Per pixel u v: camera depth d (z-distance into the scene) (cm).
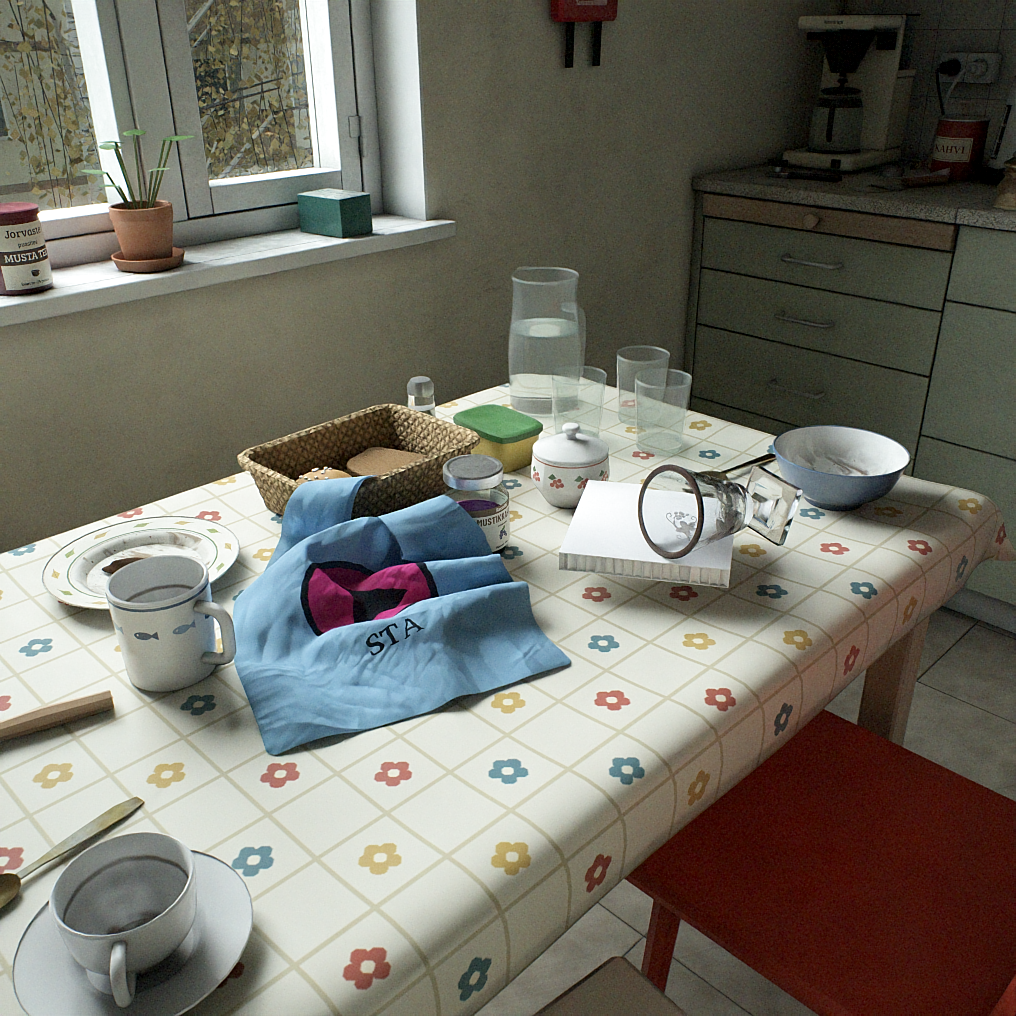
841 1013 89.0
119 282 142.5
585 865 68.8
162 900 61.5
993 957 93.6
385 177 186.6
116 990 52.6
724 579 92.7
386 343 185.1
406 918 61.8
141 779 74.2
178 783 73.8
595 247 218.1
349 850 67.6
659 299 240.5
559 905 67.7
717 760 78.8
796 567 101.1
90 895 60.1
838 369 225.5
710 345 248.3
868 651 95.7
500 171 191.7
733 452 127.5
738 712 80.8
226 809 71.3
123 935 54.2
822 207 215.3
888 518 110.4
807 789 114.0
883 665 122.3
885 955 93.9
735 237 233.4
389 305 182.8
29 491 146.3
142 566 85.8
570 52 192.6
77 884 59.1
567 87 197.3
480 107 183.4
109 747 77.5
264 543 107.1
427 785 73.3
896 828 108.5
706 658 86.6
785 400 238.0
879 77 236.6
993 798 112.4
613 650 88.5
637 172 220.2
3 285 135.7
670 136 224.4
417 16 167.7
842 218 211.7
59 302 136.5
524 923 65.1
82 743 77.9
